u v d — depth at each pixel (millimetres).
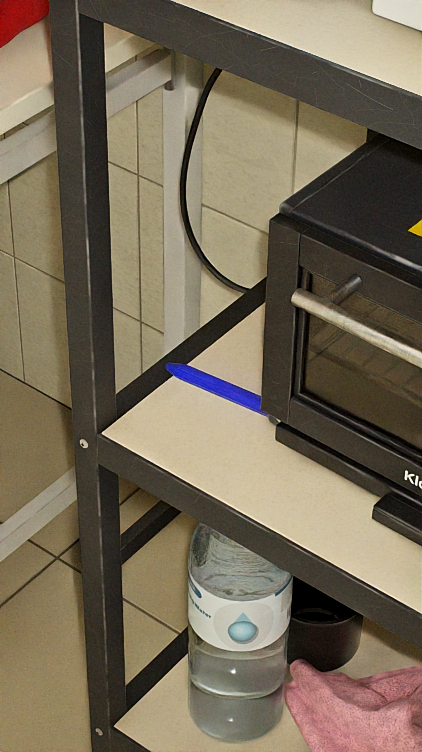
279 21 886
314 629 1417
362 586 1071
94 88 1000
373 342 963
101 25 979
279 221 1031
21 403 1992
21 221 1845
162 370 1243
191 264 1660
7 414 1976
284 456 1166
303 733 1385
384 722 1333
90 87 997
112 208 1726
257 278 1635
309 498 1133
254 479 1147
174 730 1414
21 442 1937
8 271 1915
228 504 1128
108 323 1131
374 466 1091
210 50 901
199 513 1149
